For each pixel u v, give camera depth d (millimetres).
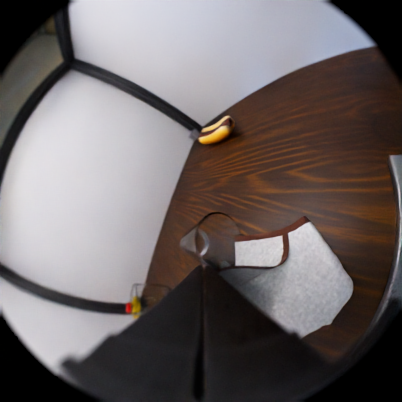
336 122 85
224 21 99
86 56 160
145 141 415
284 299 81
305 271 78
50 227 216
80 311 198
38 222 185
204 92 334
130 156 387
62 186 249
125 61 225
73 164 269
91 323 183
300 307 63
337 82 72
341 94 71
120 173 370
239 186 208
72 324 127
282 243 112
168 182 478
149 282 374
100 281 306
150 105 407
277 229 127
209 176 305
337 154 84
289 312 68
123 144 368
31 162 163
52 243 214
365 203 50
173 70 266
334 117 87
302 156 126
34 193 178
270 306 87
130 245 390
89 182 307
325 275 56
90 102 270
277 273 102
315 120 114
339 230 68
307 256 82
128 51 188
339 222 70
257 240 141
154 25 115
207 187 294
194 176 380
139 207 413
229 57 193
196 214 289
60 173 242
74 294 228
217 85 294
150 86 342
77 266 262
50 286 169
